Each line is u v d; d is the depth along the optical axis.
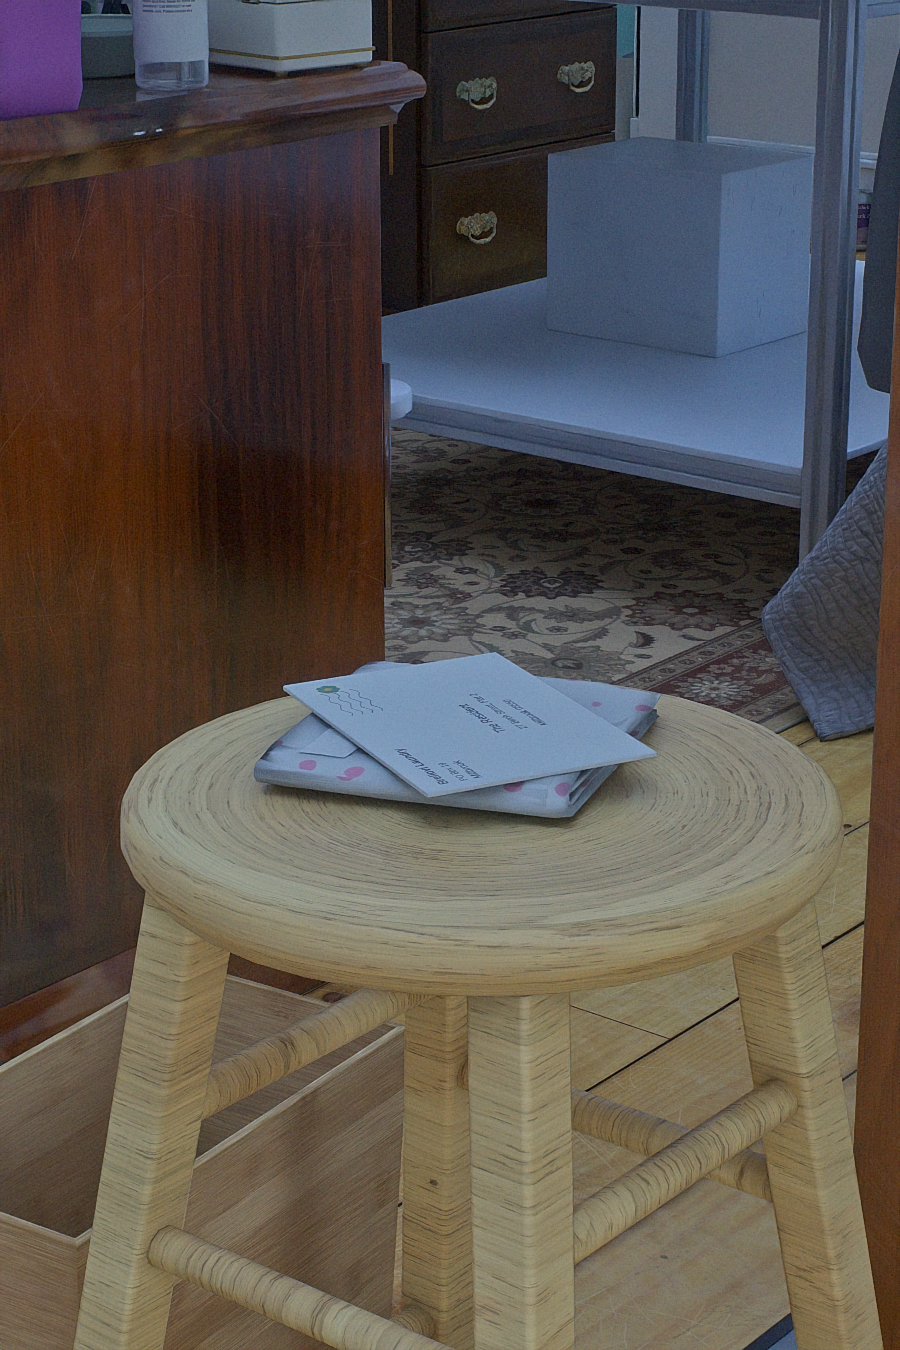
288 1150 1.692
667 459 3.496
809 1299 1.395
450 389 3.757
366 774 1.278
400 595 3.656
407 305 4.969
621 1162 2.246
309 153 2.350
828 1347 1.399
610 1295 2.059
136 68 2.238
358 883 1.197
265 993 1.833
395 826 1.259
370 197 2.421
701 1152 1.291
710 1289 2.066
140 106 2.173
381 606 2.546
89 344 2.197
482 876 1.205
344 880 1.200
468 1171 1.551
